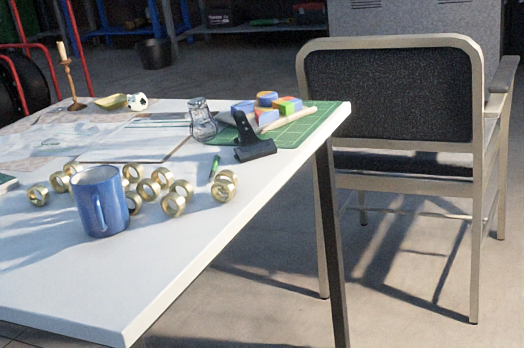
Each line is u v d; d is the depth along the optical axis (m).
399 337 1.788
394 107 1.640
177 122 1.489
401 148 1.695
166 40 5.554
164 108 1.628
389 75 1.596
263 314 1.974
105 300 0.826
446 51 1.501
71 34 6.299
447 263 2.101
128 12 6.618
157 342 1.914
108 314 0.795
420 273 2.068
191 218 1.016
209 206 1.049
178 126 1.460
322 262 1.956
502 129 2.005
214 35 6.237
